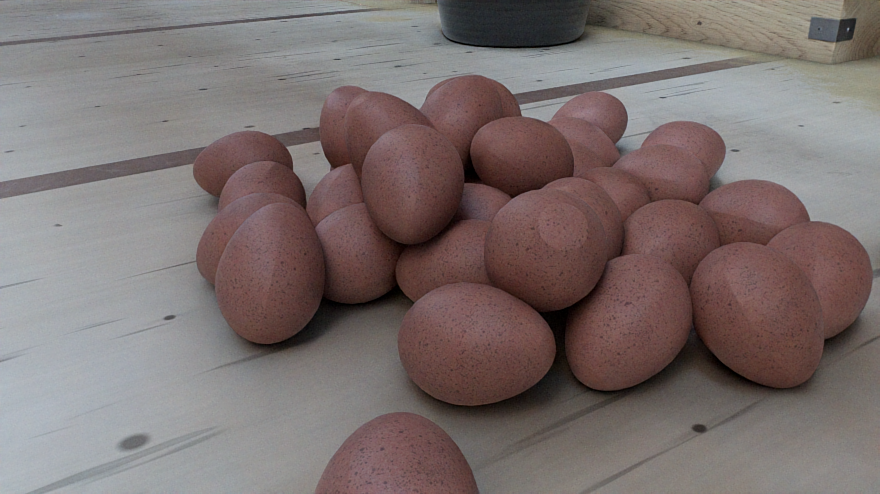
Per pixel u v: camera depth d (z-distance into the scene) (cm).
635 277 36.0
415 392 37.3
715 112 86.9
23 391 37.6
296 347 41.2
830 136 77.6
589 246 33.7
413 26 151.8
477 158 47.7
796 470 31.8
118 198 62.8
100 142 78.1
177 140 78.4
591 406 36.1
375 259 43.0
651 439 33.8
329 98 54.7
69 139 79.3
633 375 35.5
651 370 35.8
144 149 75.6
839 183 64.5
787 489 30.8
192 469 32.2
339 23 156.9
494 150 46.9
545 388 37.5
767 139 76.8
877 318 43.4
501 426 34.8
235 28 152.2
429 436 25.5
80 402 36.7
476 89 50.8
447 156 41.0
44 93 99.8
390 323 43.5
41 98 97.1
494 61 116.6
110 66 116.6
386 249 43.4
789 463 32.2
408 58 119.6
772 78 103.8
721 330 35.4
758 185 46.9
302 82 103.9
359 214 43.8
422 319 34.5
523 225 33.8
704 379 38.0
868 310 44.3
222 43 135.2
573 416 35.4
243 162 57.6
